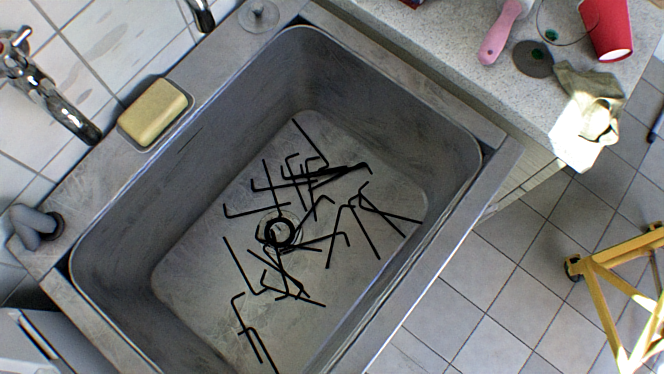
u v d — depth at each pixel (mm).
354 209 868
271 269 833
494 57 612
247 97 728
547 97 628
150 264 809
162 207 721
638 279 1424
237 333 783
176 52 662
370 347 544
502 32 619
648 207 1503
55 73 496
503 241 1470
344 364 538
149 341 594
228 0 682
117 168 617
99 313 559
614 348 1238
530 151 671
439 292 1421
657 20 676
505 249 1462
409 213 865
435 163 766
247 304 814
